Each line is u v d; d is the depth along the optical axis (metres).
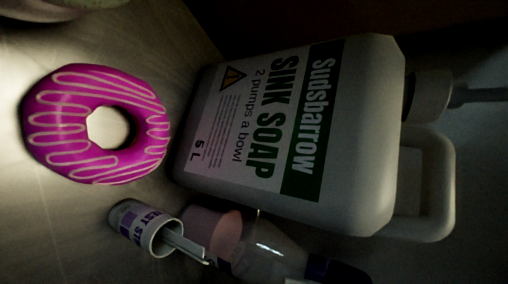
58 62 0.134
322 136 0.142
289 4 0.258
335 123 0.141
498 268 0.178
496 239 0.184
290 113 0.162
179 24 0.218
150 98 0.164
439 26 0.237
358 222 0.120
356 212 0.119
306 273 0.174
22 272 0.131
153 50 0.194
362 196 0.120
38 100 0.108
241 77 0.206
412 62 0.271
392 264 0.214
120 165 0.149
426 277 0.199
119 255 0.189
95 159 0.133
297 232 0.274
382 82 0.137
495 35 0.235
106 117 0.165
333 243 0.248
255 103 0.185
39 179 0.133
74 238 0.155
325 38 0.294
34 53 0.124
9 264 0.125
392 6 0.229
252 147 0.170
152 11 0.189
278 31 0.303
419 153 0.234
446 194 0.138
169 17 0.206
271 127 0.167
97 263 0.172
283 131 0.159
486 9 0.209
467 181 0.206
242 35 0.329
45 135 0.112
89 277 0.168
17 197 0.125
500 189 0.193
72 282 0.157
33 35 0.123
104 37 0.157
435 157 0.148
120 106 0.159
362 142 0.129
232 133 0.187
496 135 0.207
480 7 0.209
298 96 0.163
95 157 0.135
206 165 0.190
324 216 0.129
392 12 0.235
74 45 0.141
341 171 0.128
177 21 0.215
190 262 0.283
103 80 0.131
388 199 0.122
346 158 0.129
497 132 0.207
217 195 0.191
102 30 0.155
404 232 0.143
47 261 0.142
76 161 0.125
